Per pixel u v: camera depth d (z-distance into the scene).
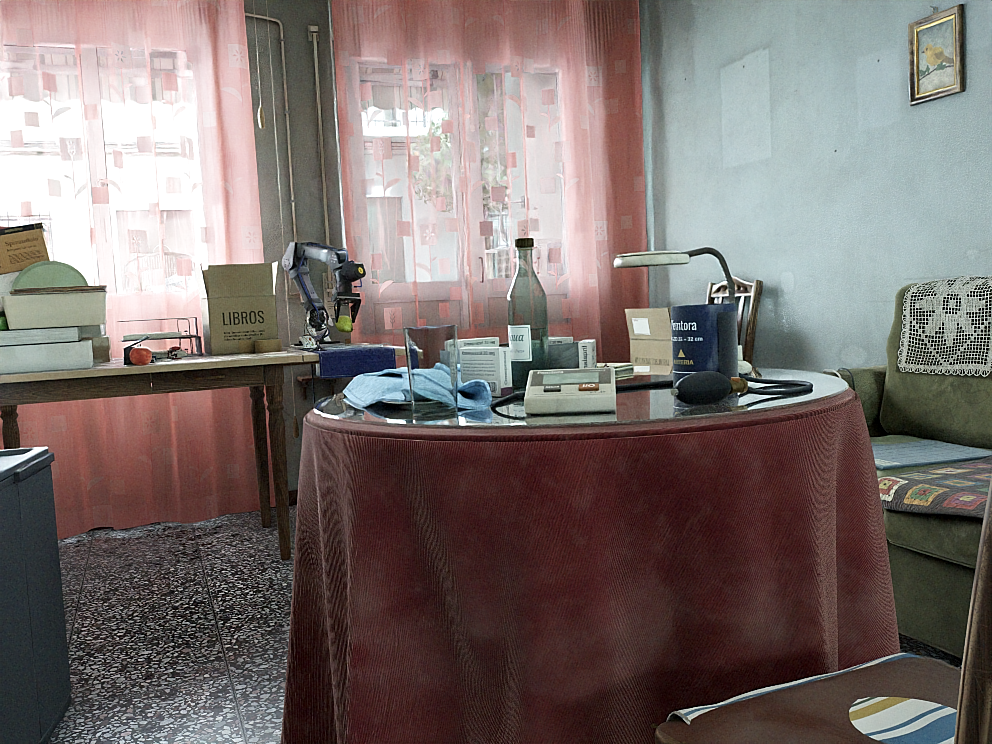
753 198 3.976
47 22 3.745
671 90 4.506
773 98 3.804
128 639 2.638
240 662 2.421
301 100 4.250
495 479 1.170
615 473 1.155
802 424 1.236
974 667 0.631
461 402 1.380
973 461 2.340
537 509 1.148
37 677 1.982
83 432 3.880
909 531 2.096
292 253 3.878
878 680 1.034
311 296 3.881
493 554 1.179
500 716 1.203
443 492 1.199
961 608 2.011
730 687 1.182
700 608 1.181
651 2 4.614
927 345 2.680
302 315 4.307
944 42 2.990
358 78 4.365
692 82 4.335
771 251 3.890
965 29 2.918
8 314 3.103
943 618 2.059
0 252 3.328
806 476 1.218
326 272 4.335
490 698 1.222
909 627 2.158
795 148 3.702
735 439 1.180
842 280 3.511
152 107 3.859
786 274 3.811
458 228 4.312
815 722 0.941
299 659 1.585
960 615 2.013
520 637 1.152
